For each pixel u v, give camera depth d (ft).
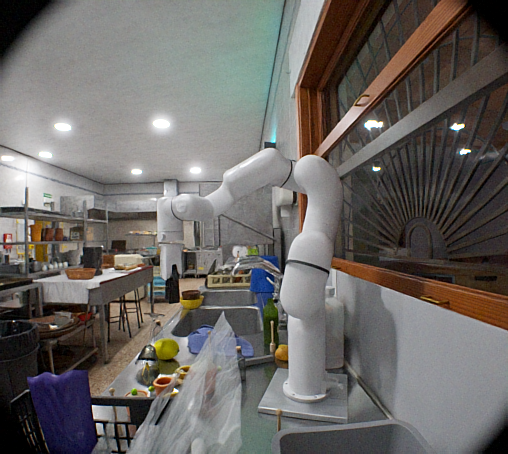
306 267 1.893
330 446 1.358
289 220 7.183
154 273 17.399
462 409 1.188
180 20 7.230
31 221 18.441
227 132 16.221
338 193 2.078
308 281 1.890
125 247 29.484
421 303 1.594
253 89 11.403
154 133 15.909
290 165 2.549
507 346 0.969
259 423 1.904
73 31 7.043
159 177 27.657
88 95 10.956
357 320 2.582
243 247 18.675
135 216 29.300
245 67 9.787
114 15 6.715
